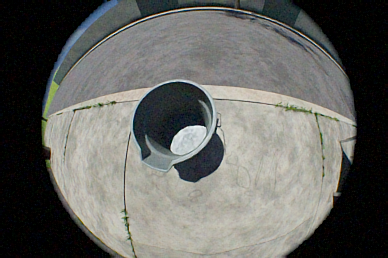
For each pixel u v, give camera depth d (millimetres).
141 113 342
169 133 536
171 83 340
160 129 498
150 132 391
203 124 540
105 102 649
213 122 273
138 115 326
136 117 315
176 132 535
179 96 409
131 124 289
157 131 463
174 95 400
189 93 386
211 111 317
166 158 307
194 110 503
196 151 251
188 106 485
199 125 540
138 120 327
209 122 346
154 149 327
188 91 379
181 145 511
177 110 523
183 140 519
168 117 531
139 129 326
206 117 407
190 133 529
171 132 537
